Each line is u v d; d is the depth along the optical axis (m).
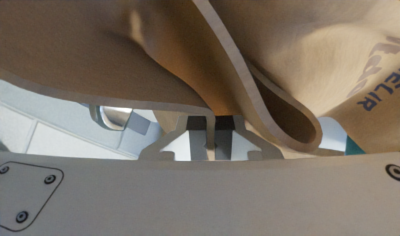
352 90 0.113
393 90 0.110
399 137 0.124
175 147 0.090
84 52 0.063
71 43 0.059
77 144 0.415
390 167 0.053
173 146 0.088
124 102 0.060
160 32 0.143
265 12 0.055
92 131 0.440
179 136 0.091
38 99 0.340
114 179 0.057
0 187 0.051
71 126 0.400
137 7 0.109
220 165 0.062
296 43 0.074
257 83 0.113
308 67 0.081
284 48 0.074
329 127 0.216
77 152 0.416
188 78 0.180
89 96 0.051
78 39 0.064
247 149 0.088
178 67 0.185
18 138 0.316
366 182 0.050
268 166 0.060
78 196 0.051
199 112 0.084
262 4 0.053
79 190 0.052
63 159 0.065
